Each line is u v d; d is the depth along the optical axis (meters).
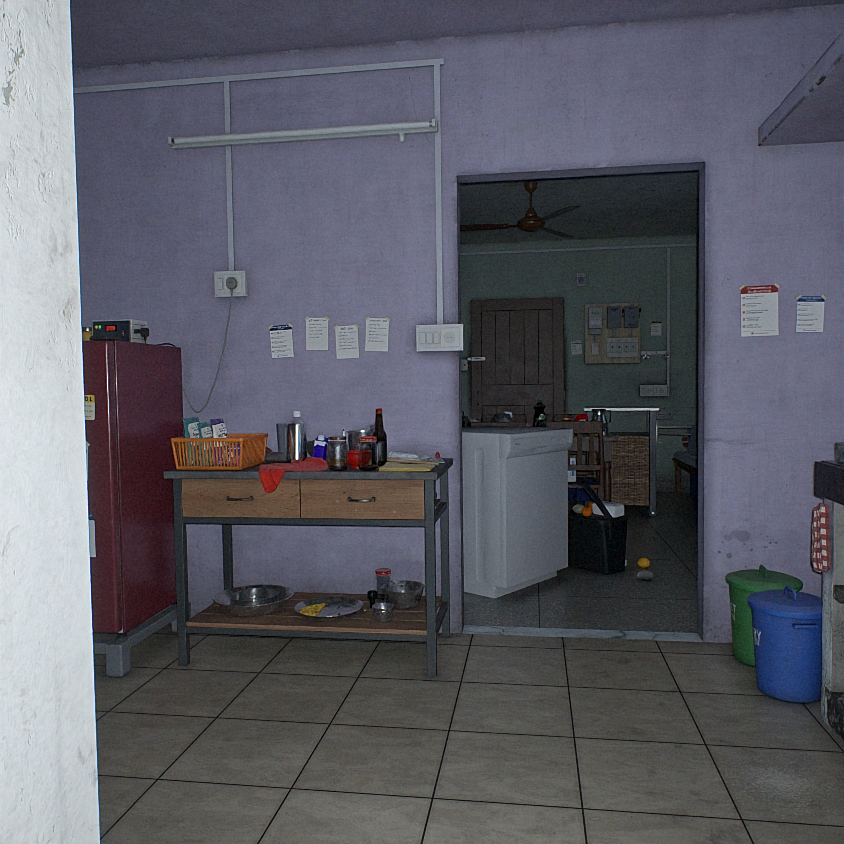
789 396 3.093
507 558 3.838
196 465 3.024
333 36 3.209
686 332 7.585
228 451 3.092
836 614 2.361
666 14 3.056
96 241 3.515
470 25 3.128
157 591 3.177
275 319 3.404
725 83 3.069
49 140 0.400
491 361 7.855
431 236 3.280
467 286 7.890
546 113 3.181
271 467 2.992
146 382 3.098
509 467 3.833
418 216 3.284
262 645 3.226
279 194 3.373
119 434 2.893
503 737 2.349
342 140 3.317
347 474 2.819
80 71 3.484
